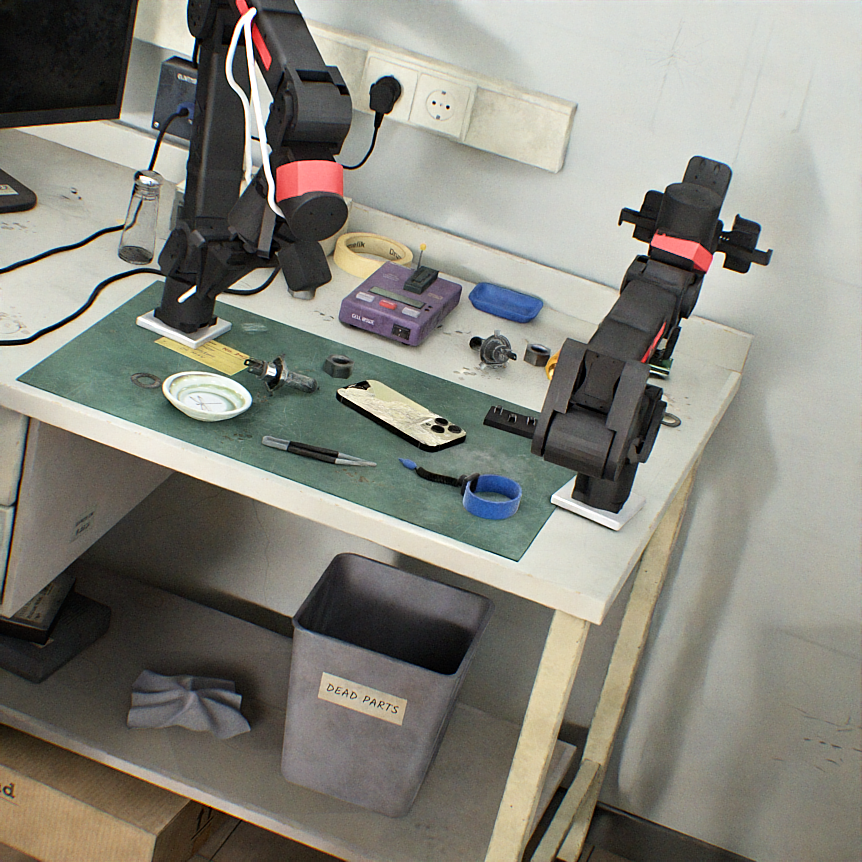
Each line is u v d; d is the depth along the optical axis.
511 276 2.892
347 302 2.685
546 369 2.680
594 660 3.103
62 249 2.717
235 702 2.939
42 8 2.734
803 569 2.950
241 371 2.526
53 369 2.430
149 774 2.803
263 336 2.622
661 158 2.809
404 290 2.750
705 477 2.948
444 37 2.844
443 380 2.621
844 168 2.738
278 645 3.121
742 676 3.037
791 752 3.055
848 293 2.793
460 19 2.829
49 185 2.901
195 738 2.882
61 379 2.413
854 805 3.053
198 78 2.474
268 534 3.203
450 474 2.411
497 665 3.157
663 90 2.776
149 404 2.405
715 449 2.929
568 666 2.313
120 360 2.485
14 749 2.913
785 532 2.939
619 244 2.869
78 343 2.500
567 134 2.815
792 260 2.802
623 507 2.406
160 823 2.841
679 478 2.530
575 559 2.306
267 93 2.953
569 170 2.855
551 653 2.314
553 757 3.020
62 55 2.789
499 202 2.902
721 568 2.988
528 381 2.676
